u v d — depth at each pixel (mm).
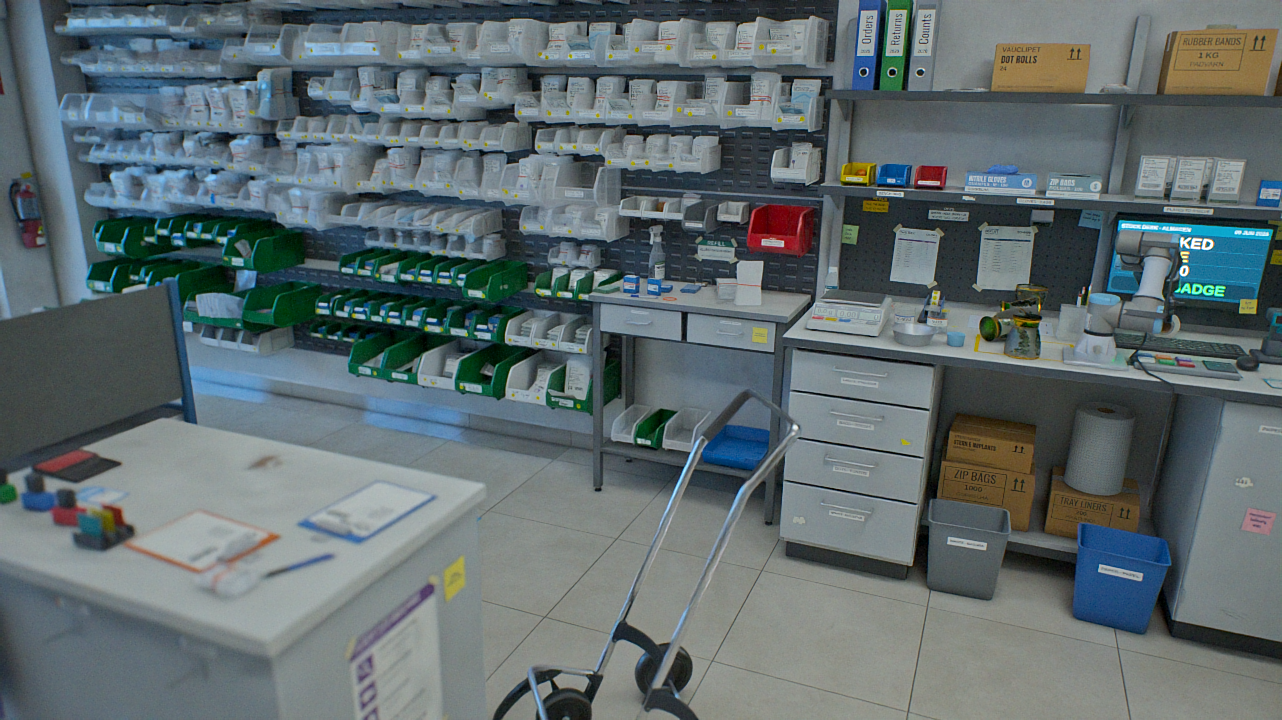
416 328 4660
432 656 1835
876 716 2575
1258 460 2673
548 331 4143
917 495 3116
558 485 4044
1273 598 2764
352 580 1531
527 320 4289
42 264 5314
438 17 4095
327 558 1589
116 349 2149
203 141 4660
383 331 4704
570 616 3039
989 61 3287
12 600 1644
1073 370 2784
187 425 2207
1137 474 3437
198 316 4735
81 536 1612
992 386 3556
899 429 3075
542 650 2852
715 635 2946
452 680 1926
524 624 2989
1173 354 2971
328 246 4730
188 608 1438
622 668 2770
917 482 3103
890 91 3165
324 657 1516
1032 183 3139
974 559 3132
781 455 2095
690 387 4142
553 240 4199
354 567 1569
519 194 3777
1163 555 2996
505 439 4564
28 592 1615
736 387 4051
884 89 3193
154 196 4799
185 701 1520
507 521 3699
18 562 1568
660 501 3903
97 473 1916
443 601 1849
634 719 2546
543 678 2434
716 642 2909
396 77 4281
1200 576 2829
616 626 2464
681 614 3061
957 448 3361
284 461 2006
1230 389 2629
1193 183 2938
